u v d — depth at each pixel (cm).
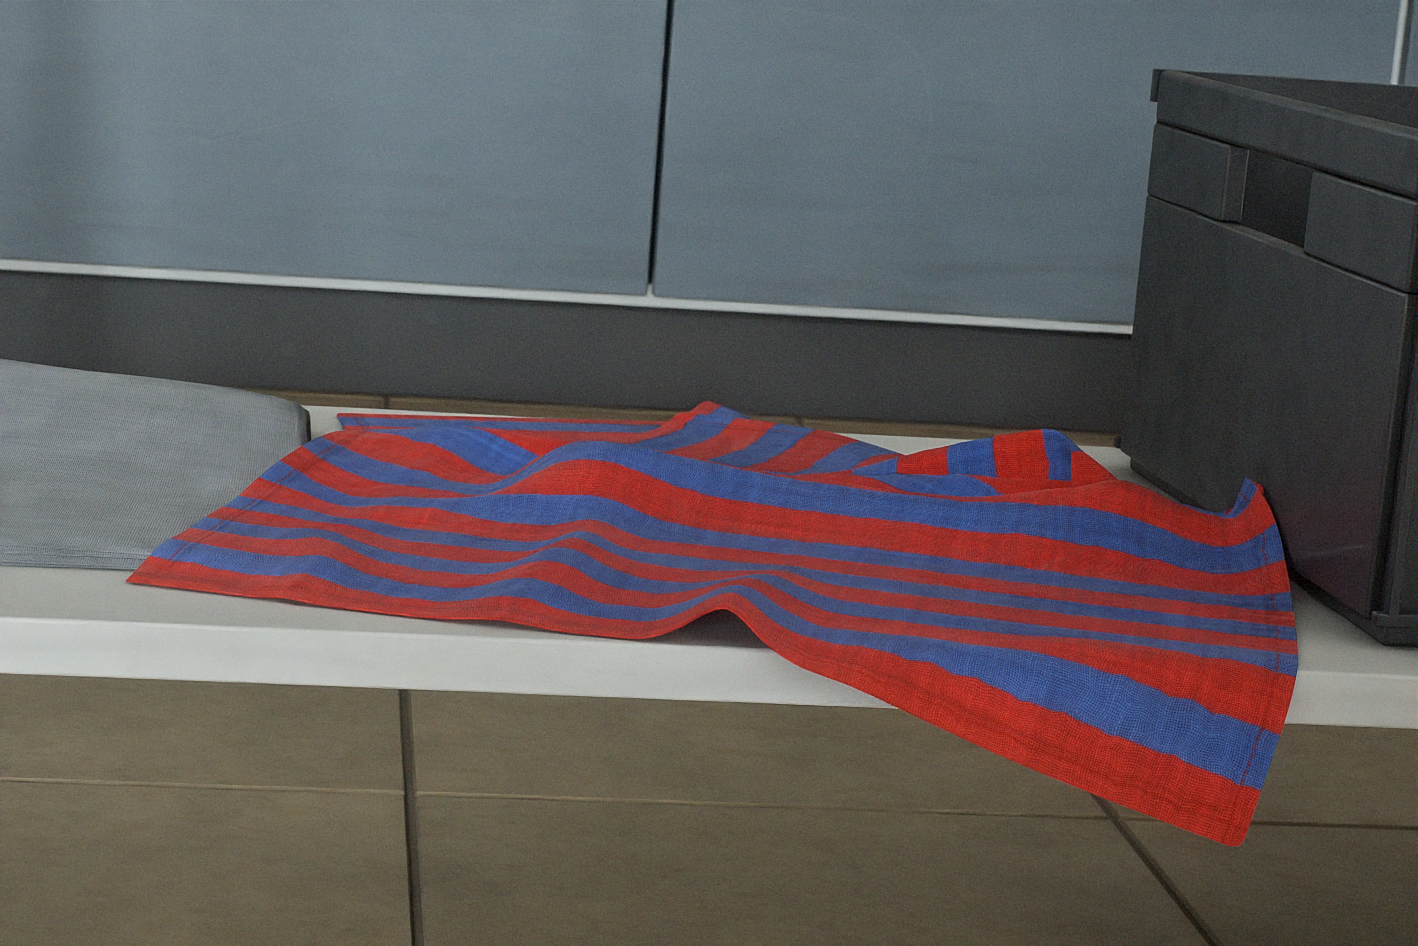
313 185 218.8
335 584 92.6
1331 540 99.4
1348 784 144.2
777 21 220.4
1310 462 101.6
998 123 224.1
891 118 223.0
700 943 115.7
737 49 220.5
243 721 140.6
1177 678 91.4
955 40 222.3
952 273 226.1
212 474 105.7
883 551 103.5
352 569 94.3
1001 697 90.2
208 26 215.5
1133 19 223.6
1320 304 101.3
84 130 216.0
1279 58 225.6
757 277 224.3
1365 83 121.8
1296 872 130.1
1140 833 133.9
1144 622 96.6
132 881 117.8
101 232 217.7
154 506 100.6
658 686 89.8
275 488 104.4
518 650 89.1
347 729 140.6
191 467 106.0
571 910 118.3
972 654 90.9
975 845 130.4
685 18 219.5
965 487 108.6
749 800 134.4
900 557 103.1
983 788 138.9
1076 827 134.1
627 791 134.3
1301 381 102.8
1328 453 100.0
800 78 221.5
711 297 224.2
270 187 218.5
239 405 110.5
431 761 136.6
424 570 96.1
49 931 111.8
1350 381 98.3
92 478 103.9
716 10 219.7
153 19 214.9
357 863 121.9
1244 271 109.1
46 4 213.8
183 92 216.3
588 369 231.2
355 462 109.4
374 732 140.4
